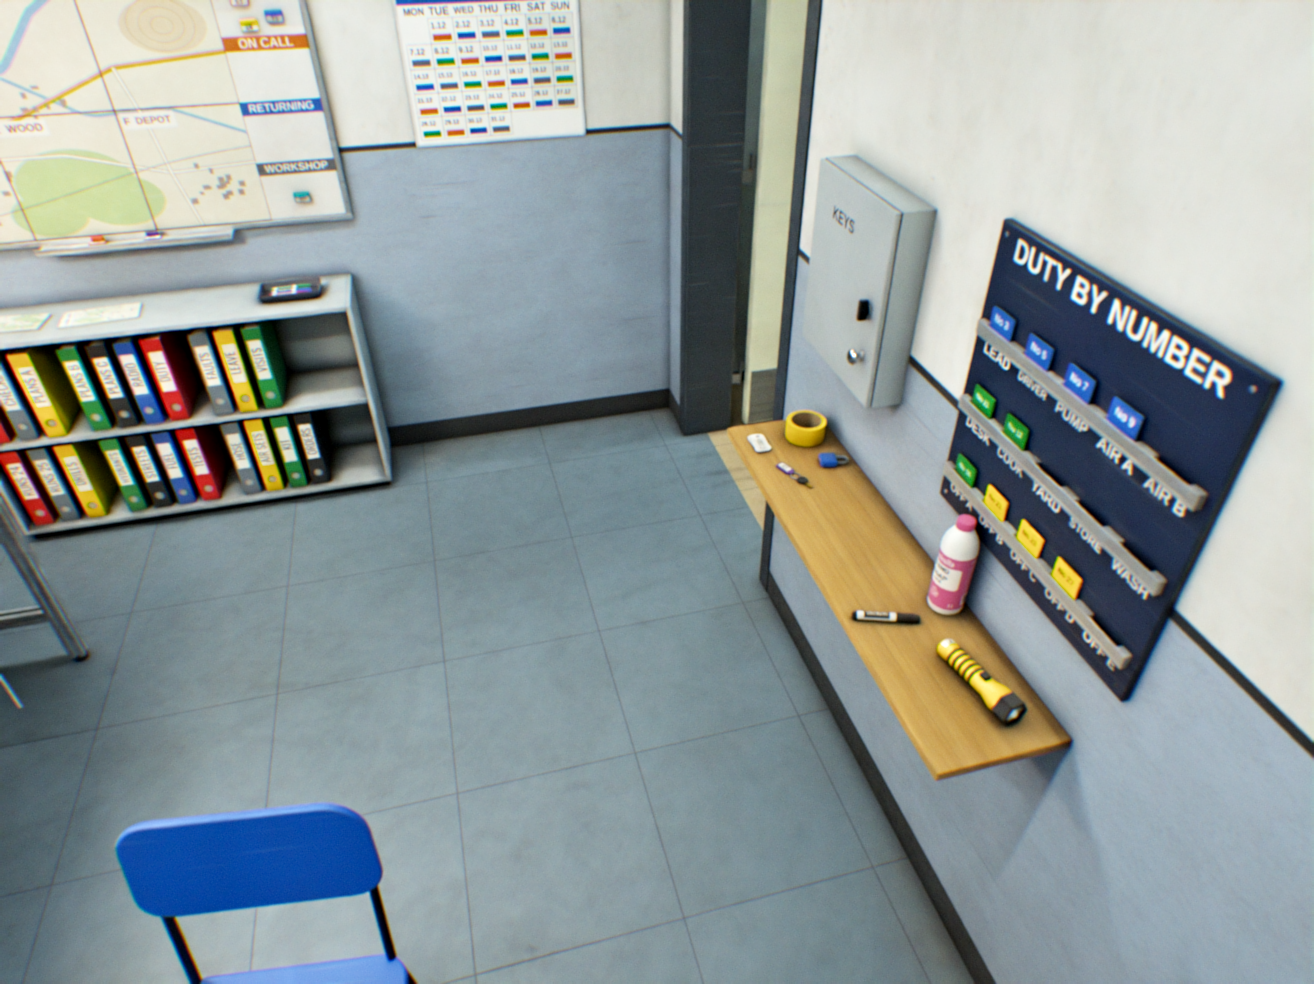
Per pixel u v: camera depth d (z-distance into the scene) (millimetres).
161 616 2943
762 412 3857
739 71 2981
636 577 3099
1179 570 1196
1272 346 1024
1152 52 1120
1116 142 1202
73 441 3109
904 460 1930
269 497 3389
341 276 3238
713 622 2923
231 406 3168
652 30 3065
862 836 2303
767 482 2101
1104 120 1216
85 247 2907
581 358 3743
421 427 3731
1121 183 1205
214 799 2388
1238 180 1032
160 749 2518
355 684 2710
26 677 2731
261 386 3153
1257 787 1146
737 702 2656
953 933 2074
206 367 3060
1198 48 1055
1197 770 1243
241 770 2462
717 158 3136
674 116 3196
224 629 2896
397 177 3123
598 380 3828
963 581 1692
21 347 2931
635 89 3165
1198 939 1296
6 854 2259
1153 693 1303
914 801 2165
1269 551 1073
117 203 2923
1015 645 1631
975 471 1627
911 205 1664
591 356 3750
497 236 3342
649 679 2727
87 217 2923
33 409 3041
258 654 2808
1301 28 931
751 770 2464
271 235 3125
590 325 3663
